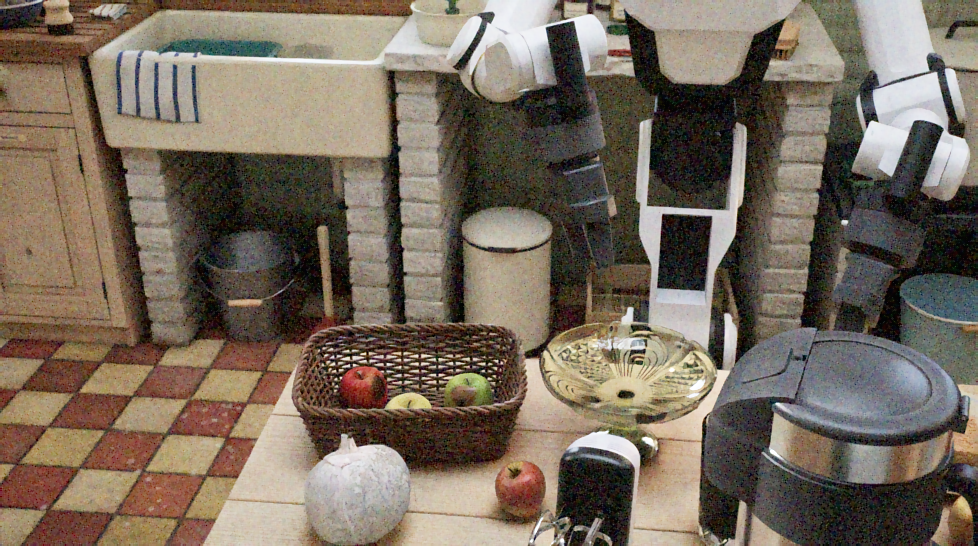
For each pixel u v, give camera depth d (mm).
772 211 2753
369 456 1241
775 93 2814
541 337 3115
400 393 1538
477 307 3056
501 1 1581
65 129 2875
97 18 2906
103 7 2967
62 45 2735
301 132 2786
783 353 943
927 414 866
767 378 918
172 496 2584
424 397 1524
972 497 908
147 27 3041
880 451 851
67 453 2737
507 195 3407
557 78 1263
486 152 3351
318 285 3513
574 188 1302
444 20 2651
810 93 2605
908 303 2865
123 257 3084
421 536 1283
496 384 1534
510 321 3038
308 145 2801
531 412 1505
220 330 3265
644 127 1870
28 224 3020
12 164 2943
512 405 1354
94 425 2841
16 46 2750
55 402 2937
